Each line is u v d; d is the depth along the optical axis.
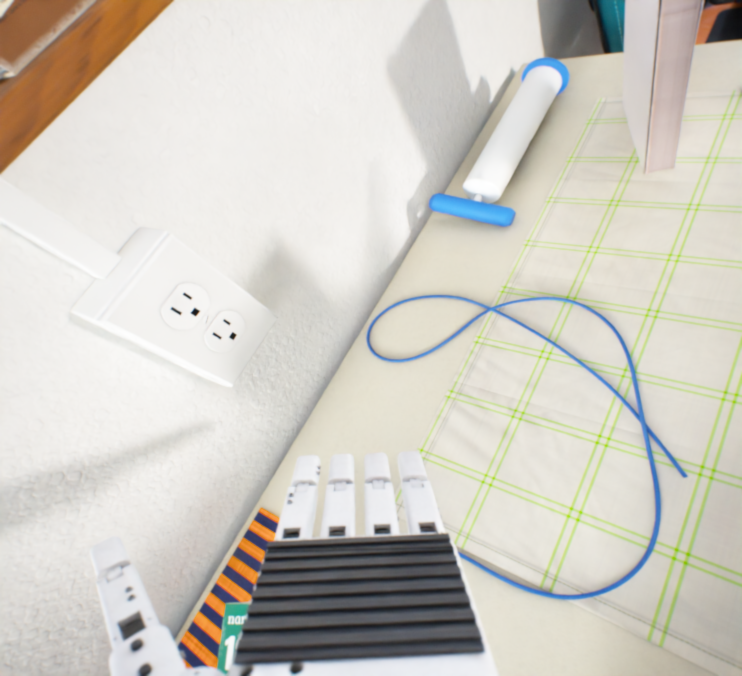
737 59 0.489
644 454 0.337
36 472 0.286
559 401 0.379
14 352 0.259
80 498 0.314
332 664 0.135
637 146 0.470
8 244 0.243
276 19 0.331
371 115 0.438
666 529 0.310
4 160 0.229
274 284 0.400
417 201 0.541
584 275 0.429
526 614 0.316
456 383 0.423
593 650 0.294
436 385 0.431
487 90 0.599
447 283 0.487
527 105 0.516
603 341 0.391
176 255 0.283
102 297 0.267
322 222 0.425
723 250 0.390
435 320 0.469
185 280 0.292
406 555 0.179
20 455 0.276
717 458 0.319
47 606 0.316
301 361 0.456
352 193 0.447
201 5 0.287
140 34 0.265
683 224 0.416
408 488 0.243
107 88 0.259
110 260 0.275
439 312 0.472
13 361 0.260
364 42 0.405
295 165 0.382
